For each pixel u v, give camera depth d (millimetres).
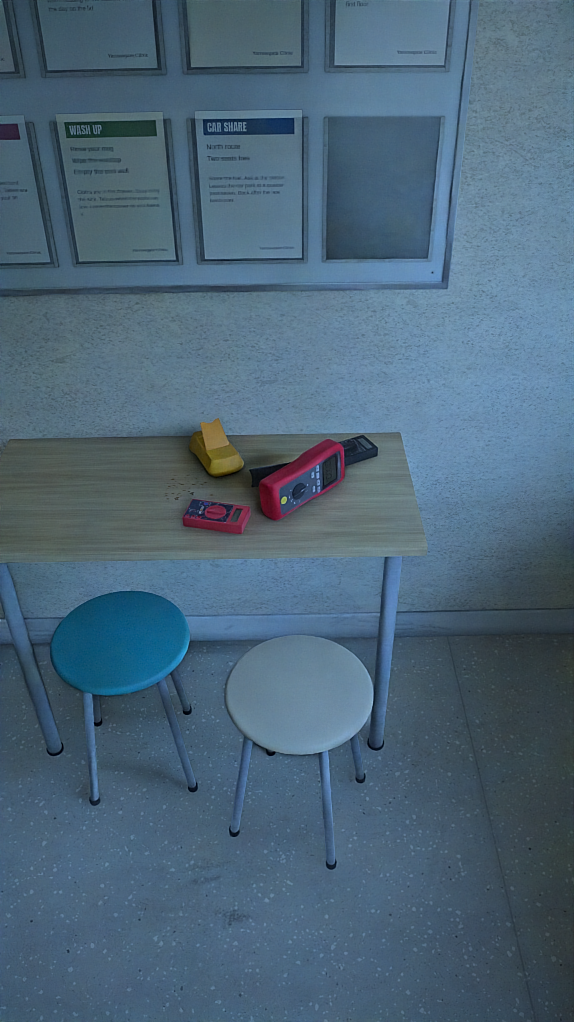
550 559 2283
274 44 1472
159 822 1957
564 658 2373
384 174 1620
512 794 2011
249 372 1903
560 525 2208
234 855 1887
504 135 1589
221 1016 1606
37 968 1680
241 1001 1628
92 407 1952
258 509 1746
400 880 1835
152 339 1846
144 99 1525
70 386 1916
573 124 1577
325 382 1923
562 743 2132
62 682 2313
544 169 1630
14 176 1605
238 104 1535
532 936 1728
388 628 1844
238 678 1739
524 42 1487
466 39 1472
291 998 1633
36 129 1553
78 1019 1600
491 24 1468
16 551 1638
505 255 1740
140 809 1985
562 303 1810
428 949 1710
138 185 1623
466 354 1885
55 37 1455
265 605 2371
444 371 1911
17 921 1760
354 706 1676
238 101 1531
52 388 1918
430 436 2022
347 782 2044
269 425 1994
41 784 2042
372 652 2399
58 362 1876
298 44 1472
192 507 1715
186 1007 1619
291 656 1787
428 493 2131
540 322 1838
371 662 2368
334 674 1744
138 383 1915
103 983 1657
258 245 1704
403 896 1805
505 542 2241
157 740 2151
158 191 1631
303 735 1618
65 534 1682
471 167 1626
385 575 1754
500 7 1451
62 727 2186
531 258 1745
